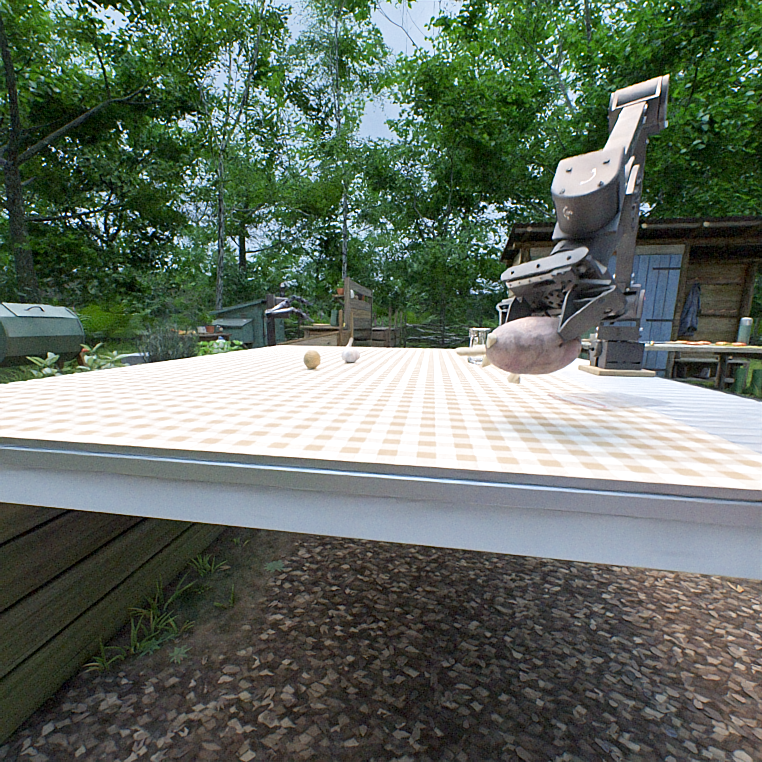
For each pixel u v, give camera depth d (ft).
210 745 2.481
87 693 2.819
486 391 2.039
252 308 18.420
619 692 2.882
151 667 3.034
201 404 1.630
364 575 4.183
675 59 30.716
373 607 3.713
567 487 0.932
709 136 25.052
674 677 3.013
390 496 1.000
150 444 1.094
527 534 0.988
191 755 2.422
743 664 3.136
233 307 18.345
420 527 1.032
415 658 3.152
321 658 3.139
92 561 3.071
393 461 0.984
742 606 3.786
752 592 3.988
